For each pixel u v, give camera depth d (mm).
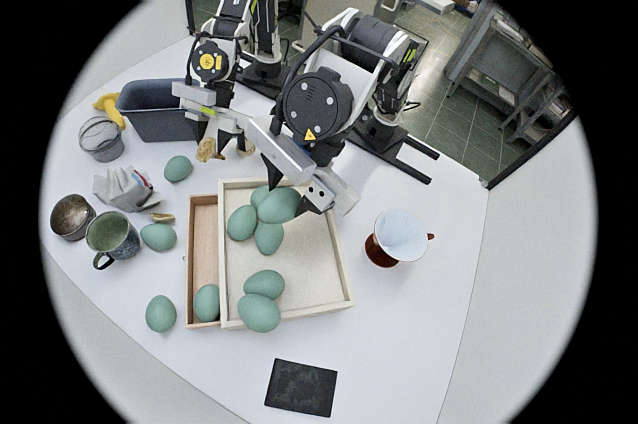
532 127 2409
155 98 637
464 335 576
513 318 460
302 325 529
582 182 433
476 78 2452
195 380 440
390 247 650
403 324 571
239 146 689
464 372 501
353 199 314
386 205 725
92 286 472
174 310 460
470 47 2514
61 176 566
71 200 487
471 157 2229
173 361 447
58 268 451
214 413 371
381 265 626
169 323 440
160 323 428
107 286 481
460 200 797
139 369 340
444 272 658
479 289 622
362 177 758
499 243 643
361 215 692
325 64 237
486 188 849
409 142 867
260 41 718
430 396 503
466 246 713
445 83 2824
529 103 2569
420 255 548
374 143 780
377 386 497
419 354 544
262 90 822
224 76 451
